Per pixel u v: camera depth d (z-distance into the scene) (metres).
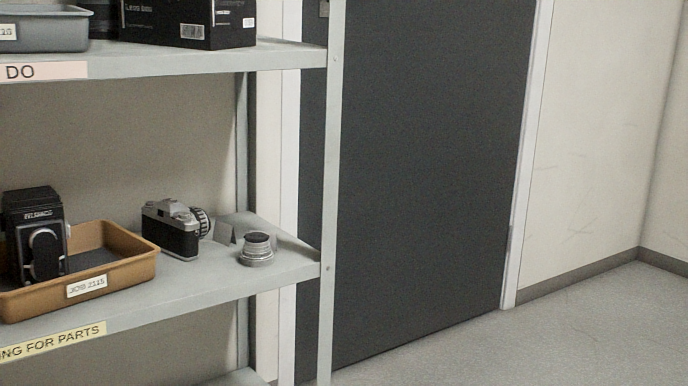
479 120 1.881
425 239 1.875
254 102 1.377
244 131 1.406
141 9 1.047
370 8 1.548
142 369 1.414
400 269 1.845
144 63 0.920
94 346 1.334
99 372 1.356
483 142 1.917
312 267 1.203
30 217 1.019
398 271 1.842
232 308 1.515
